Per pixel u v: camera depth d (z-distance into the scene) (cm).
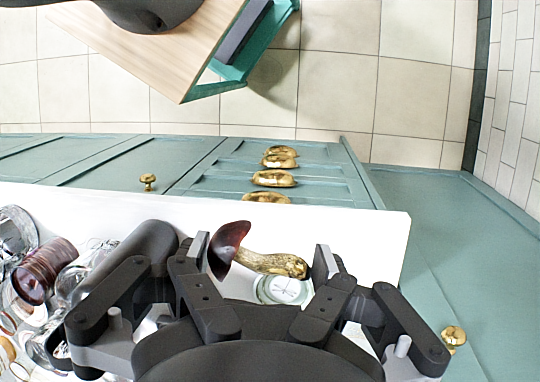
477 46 116.8
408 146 134.2
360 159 138.0
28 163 87.5
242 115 137.1
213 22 57.3
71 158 90.3
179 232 52.7
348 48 125.0
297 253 51.9
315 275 19.3
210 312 11.1
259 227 51.1
